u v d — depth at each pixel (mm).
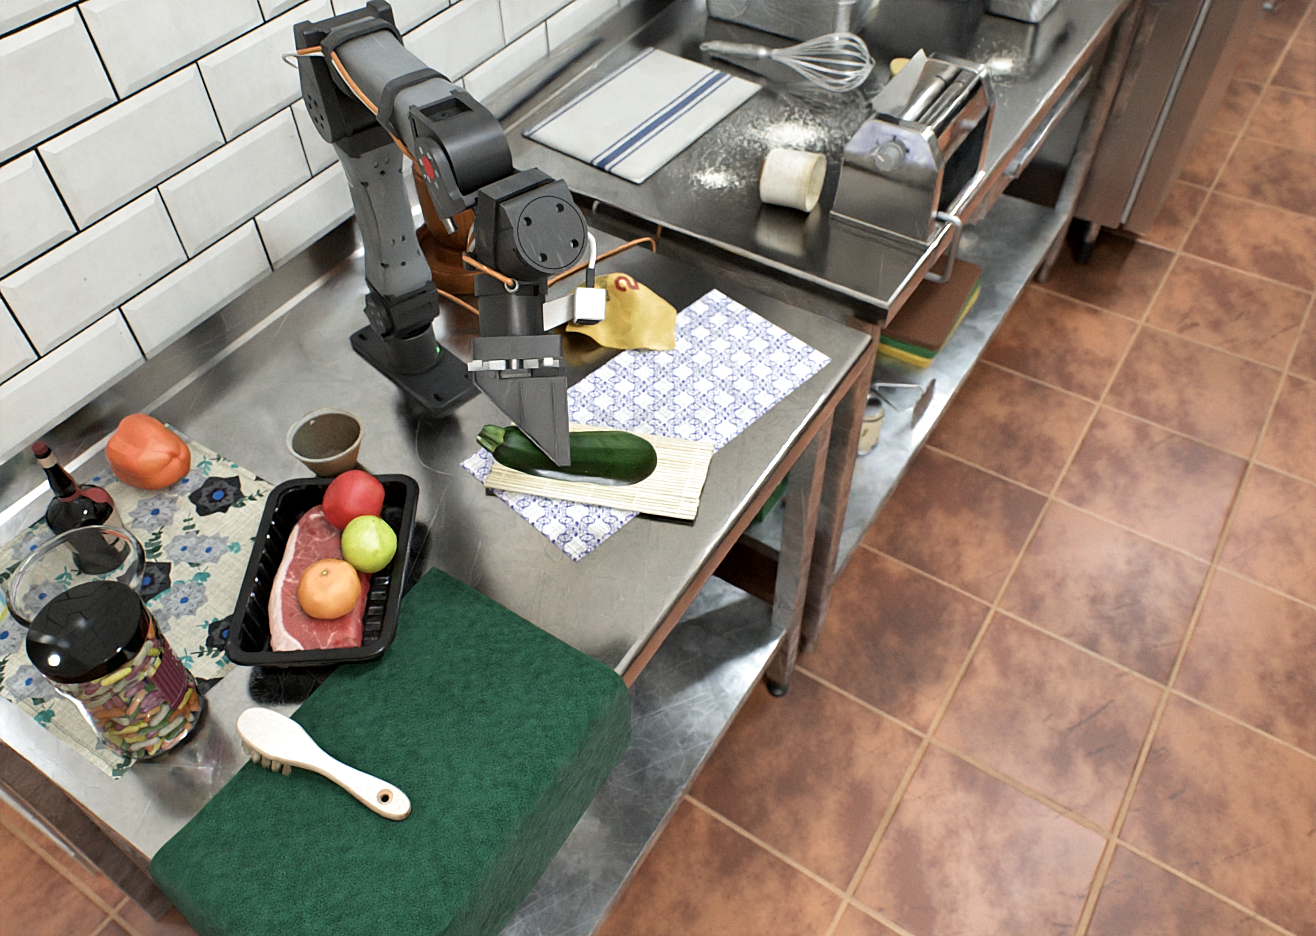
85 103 1085
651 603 1080
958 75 1435
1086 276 2783
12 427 1161
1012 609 2100
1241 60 3497
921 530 2235
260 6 1218
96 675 870
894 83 1389
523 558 1122
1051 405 2473
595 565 1113
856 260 1418
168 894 924
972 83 1376
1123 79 2217
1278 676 1992
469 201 806
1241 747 1899
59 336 1164
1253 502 2268
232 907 884
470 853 909
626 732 1085
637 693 1729
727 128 1643
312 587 1012
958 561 2180
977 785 1860
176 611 1087
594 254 868
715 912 1726
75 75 1065
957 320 2313
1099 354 2584
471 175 828
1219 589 2122
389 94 873
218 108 1221
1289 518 2237
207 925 896
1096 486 2307
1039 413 2456
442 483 1195
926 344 2221
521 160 1597
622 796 1614
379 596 1087
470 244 871
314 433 1206
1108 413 2451
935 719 1946
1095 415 2449
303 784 955
